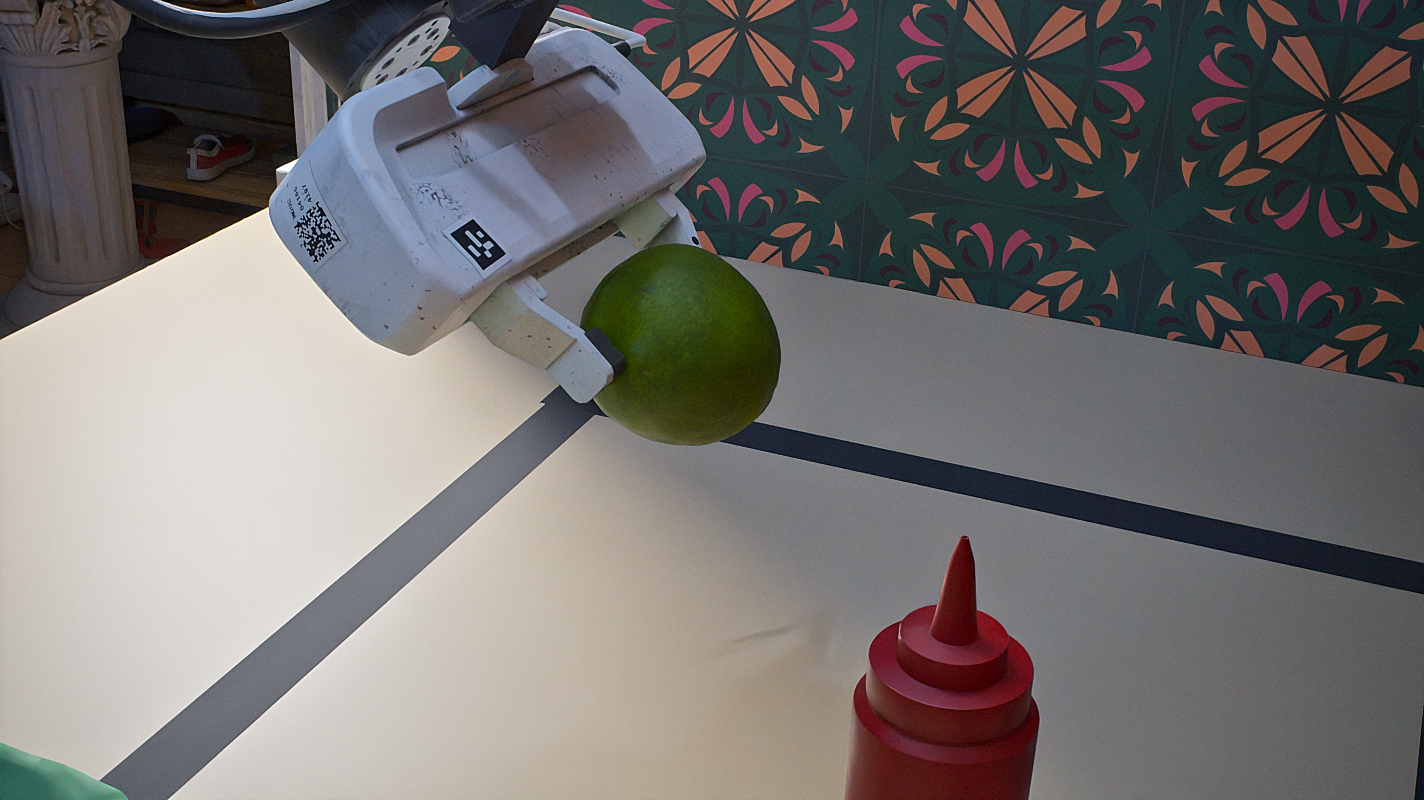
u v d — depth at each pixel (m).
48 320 1.108
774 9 1.161
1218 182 1.090
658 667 0.788
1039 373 1.088
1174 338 1.142
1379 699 0.785
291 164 1.317
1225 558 0.892
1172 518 0.927
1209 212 1.100
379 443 0.973
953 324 1.154
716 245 1.250
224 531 0.882
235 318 1.121
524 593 0.839
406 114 0.562
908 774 0.493
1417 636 0.833
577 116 0.641
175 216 3.702
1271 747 0.750
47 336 1.086
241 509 0.902
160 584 0.835
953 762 0.487
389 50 0.604
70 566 0.847
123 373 1.042
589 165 0.626
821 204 1.205
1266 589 0.867
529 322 0.570
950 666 0.487
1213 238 1.105
